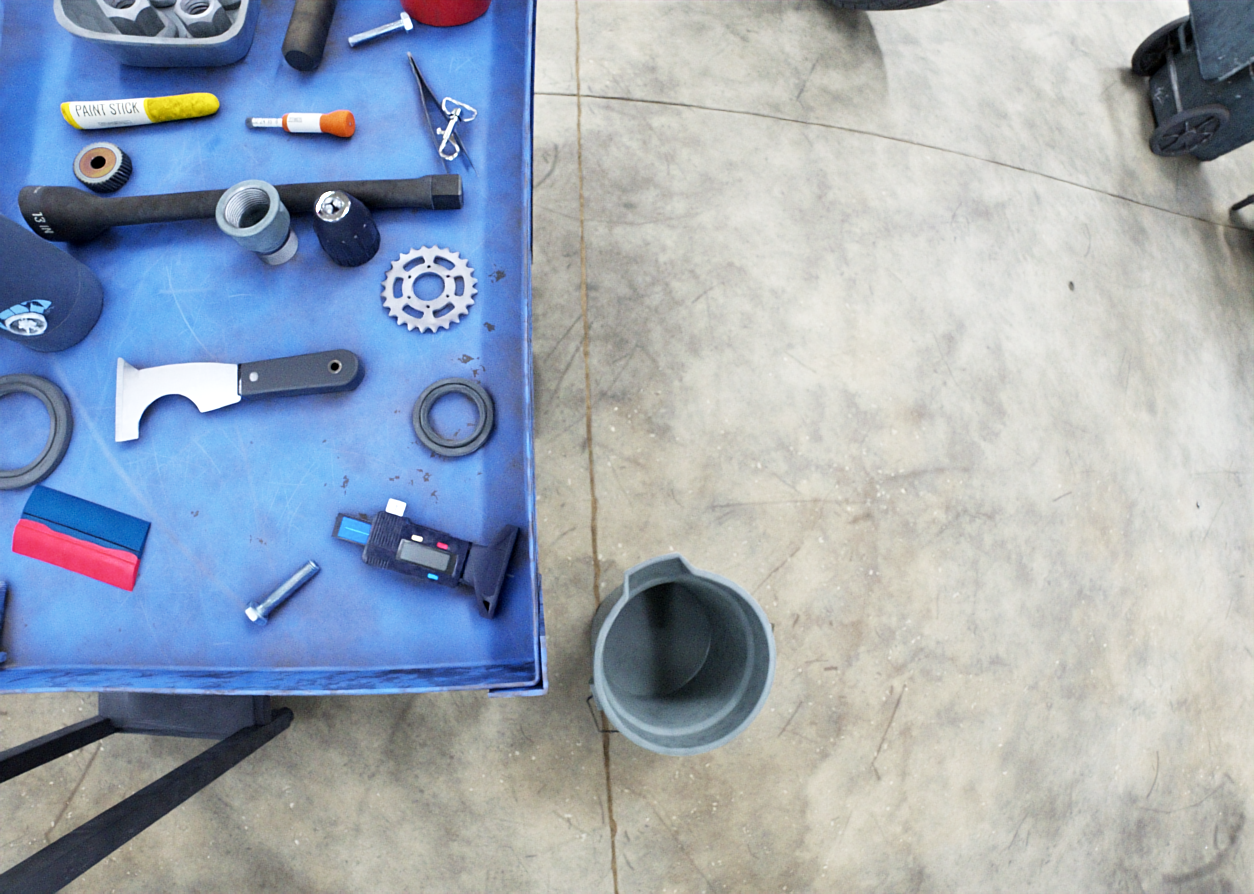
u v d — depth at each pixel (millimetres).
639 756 1154
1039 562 1430
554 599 1171
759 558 1270
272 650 335
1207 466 1661
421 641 356
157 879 913
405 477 369
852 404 1376
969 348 1482
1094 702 1411
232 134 377
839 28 1594
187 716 860
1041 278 1592
